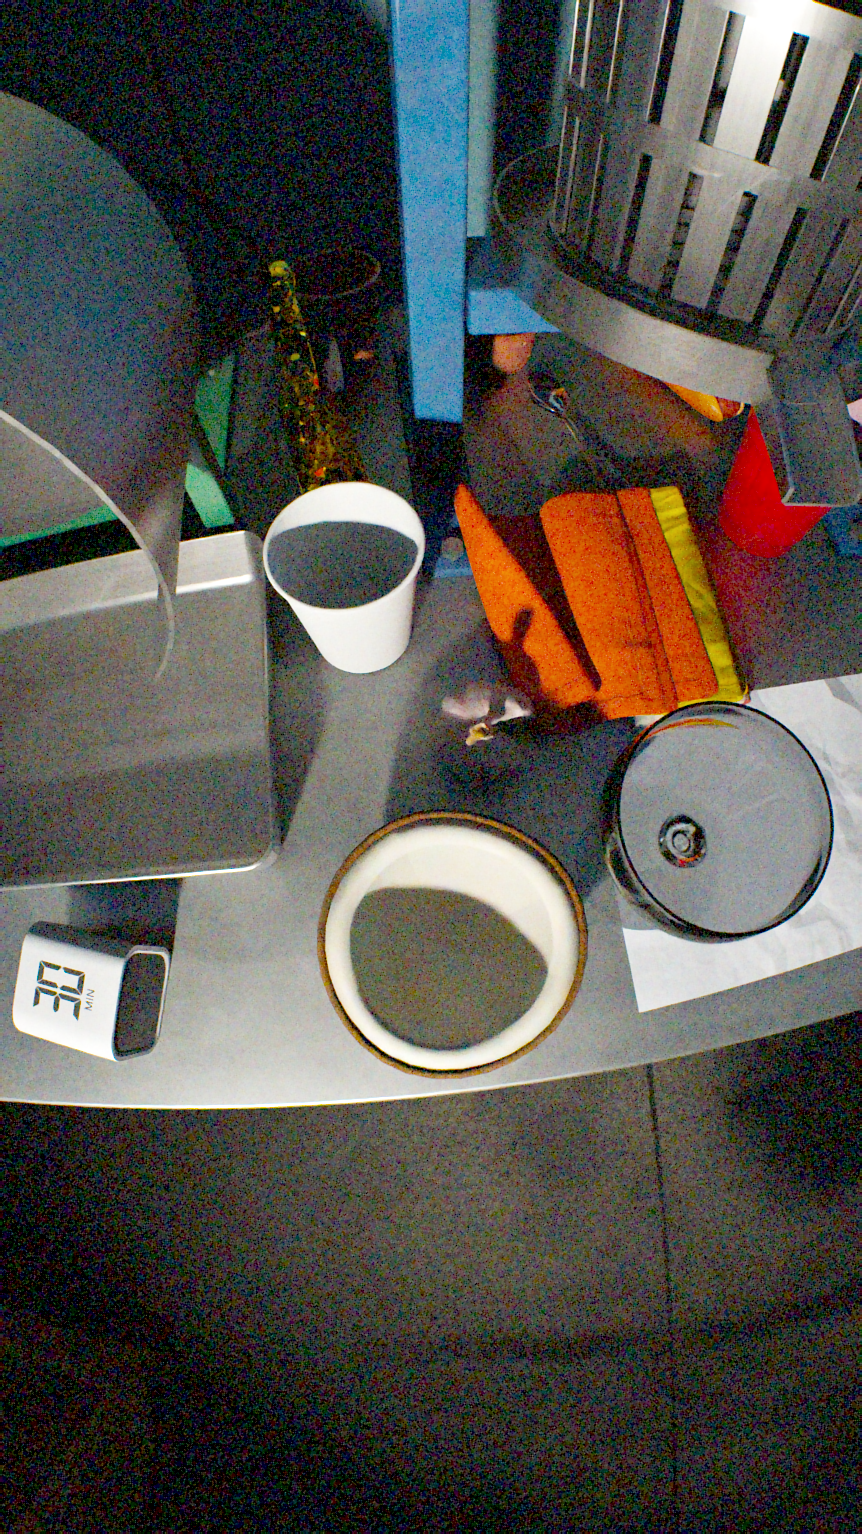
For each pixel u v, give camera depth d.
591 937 0.347
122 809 0.370
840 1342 0.718
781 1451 0.654
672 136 0.173
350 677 0.393
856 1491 0.594
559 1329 0.765
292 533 0.336
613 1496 0.651
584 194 0.230
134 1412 0.582
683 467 0.439
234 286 0.569
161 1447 0.684
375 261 0.400
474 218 0.526
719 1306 0.762
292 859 0.363
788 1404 0.688
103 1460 0.475
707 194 0.190
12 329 0.128
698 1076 0.878
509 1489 0.666
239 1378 0.739
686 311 0.248
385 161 0.456
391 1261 0.807
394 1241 0.816
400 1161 0.854
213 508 0.364
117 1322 0.762
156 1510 0.632
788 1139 0.840
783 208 0.183
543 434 0.448
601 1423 0.705
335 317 0.406
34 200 0.135
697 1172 0.834
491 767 0.345
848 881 0.351
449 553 0.402
